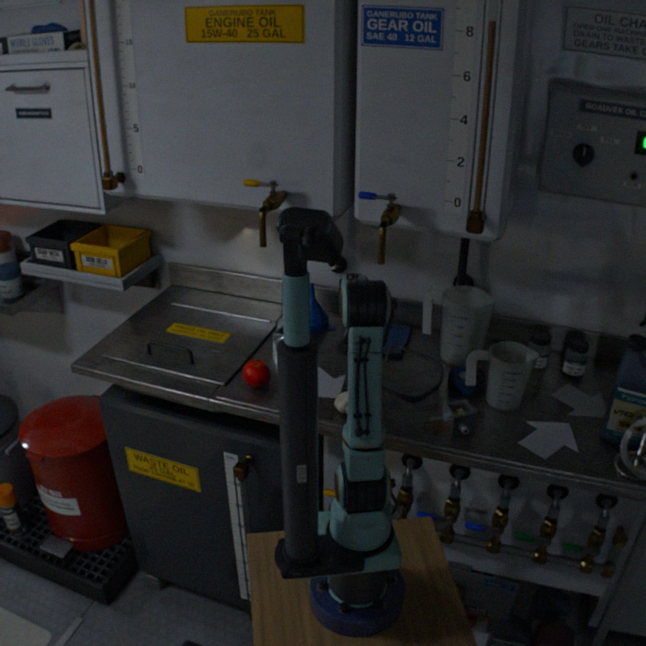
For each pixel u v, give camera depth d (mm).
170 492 1682
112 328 2113
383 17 1097
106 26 1287
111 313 2083
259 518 1602
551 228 1466
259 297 1826
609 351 1534
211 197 1396
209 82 1272
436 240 1583
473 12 1040
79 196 1613
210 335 1640
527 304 1574
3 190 1701
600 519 1256
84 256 1777
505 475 1337
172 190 1423
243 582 1761
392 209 1207
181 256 1876
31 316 2239
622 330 1514
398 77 1141
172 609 1890
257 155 1312
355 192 1288
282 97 1235
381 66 1142
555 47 1278
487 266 1567
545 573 1432
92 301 2090
